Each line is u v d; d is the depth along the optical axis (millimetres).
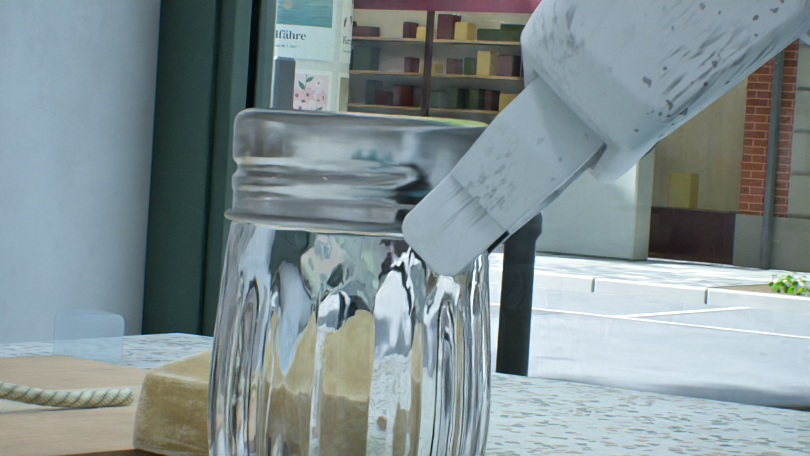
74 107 1530
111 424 785
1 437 737
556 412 938
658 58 448
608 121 453
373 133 519
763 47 449
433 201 505
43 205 1511
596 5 449
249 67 1598
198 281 1579
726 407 996
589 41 449
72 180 1534
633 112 450
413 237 505
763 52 450
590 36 449
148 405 724
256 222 529
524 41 457
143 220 1601
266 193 529
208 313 1581
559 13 449
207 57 1574
